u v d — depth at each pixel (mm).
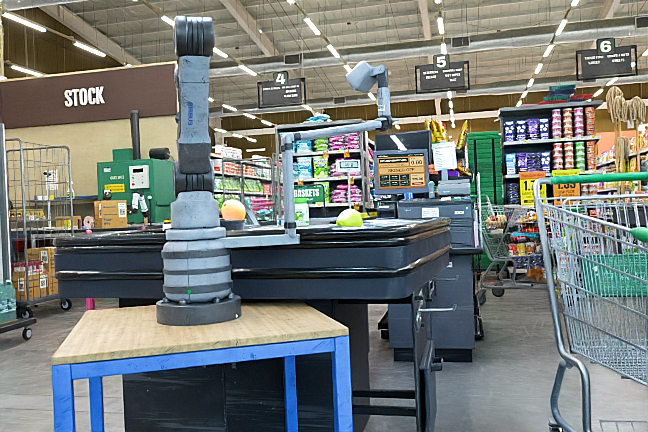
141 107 8749
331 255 1528
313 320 1363
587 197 2132
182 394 1944
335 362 1253
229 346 1192
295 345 1230
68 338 1274
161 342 1193
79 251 1758
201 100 1297
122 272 1713
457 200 3453
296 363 1853
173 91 8627
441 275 3472
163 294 1687
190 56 1233
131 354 1141
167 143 8695
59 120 9069
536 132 6914
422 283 1722
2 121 9300
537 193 2189
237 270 1603
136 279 1706
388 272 1479
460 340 3453
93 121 8943
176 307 1364
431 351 1858
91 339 1253
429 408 1668
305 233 1539
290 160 1462
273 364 1871
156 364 1155
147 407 1974
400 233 1490
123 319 1487
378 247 1490
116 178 8119
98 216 6516
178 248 1385
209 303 1387
